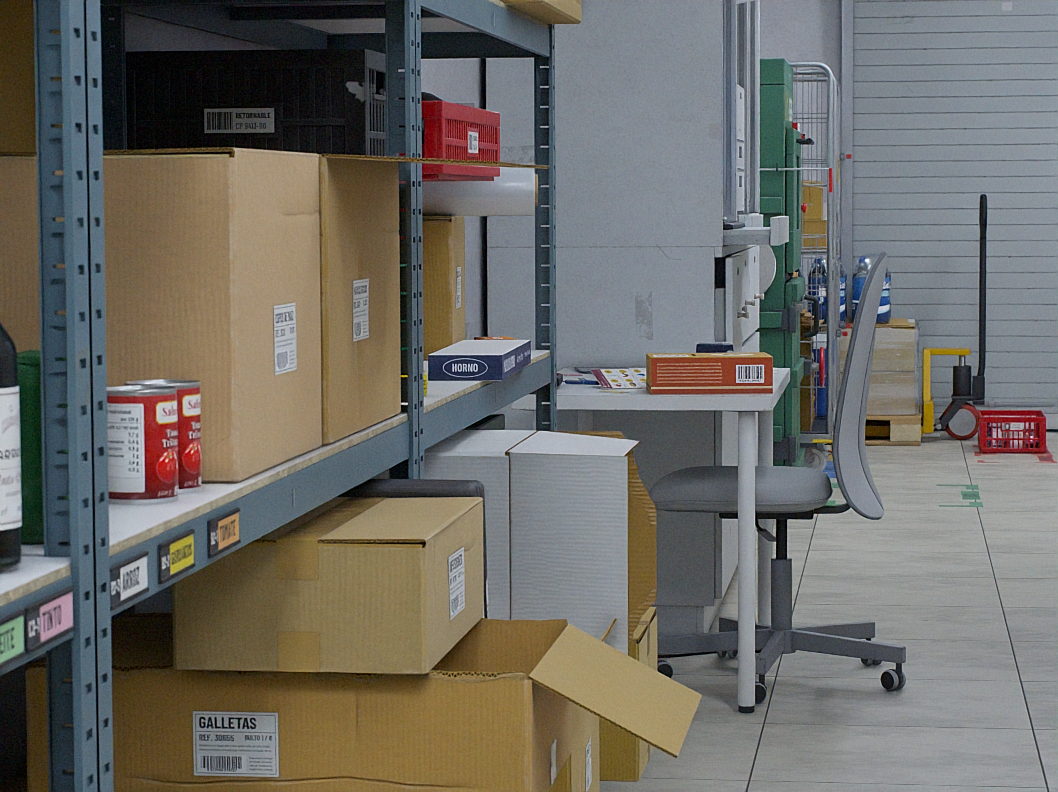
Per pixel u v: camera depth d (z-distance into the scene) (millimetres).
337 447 3185
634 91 7083
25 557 2194
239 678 3078
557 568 4010
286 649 3043
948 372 13543
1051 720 6086
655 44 7067
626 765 4776
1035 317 13463
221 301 2736
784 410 10334
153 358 2749
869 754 5726
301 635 3039
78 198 2153
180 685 3088
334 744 3070
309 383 3072
